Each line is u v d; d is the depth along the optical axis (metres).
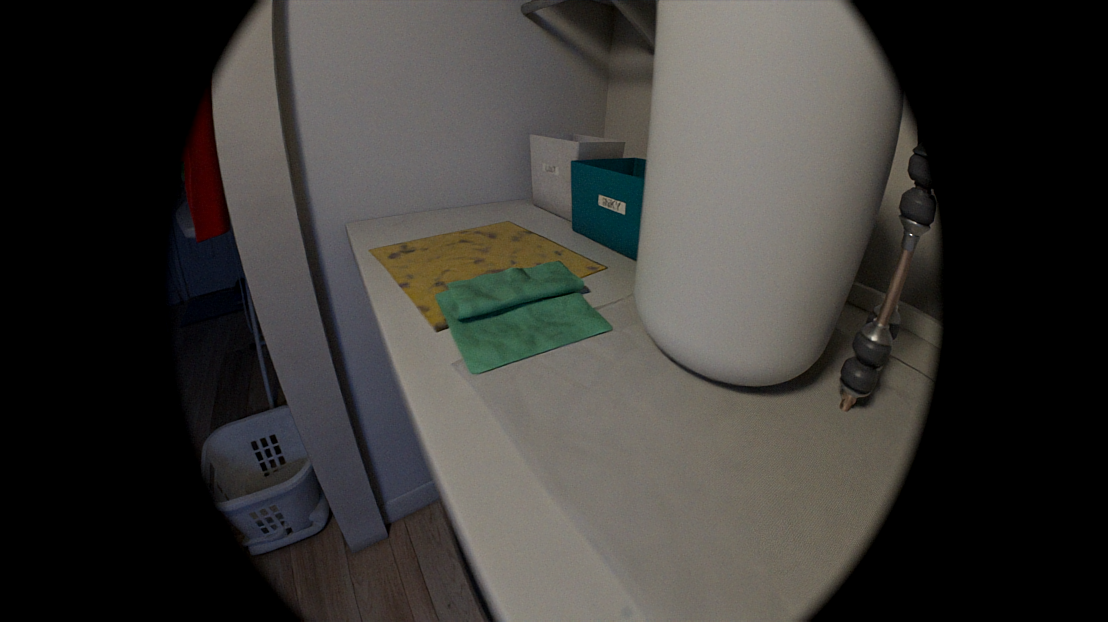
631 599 0.177
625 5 0.710
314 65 0.595
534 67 0.861
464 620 0.860
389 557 0.986
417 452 1.060
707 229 0.265
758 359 0.280
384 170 0.742
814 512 0.216
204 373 1.569
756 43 0.202
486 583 0.184
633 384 0.332
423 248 0.609
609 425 0.287
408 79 0.705
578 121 0.995
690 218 0.274
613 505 0.226
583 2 0.871
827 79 0.190
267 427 1.073
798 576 0.180
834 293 0.256
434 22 0.693
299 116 0.611
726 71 0.221
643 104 0.921
